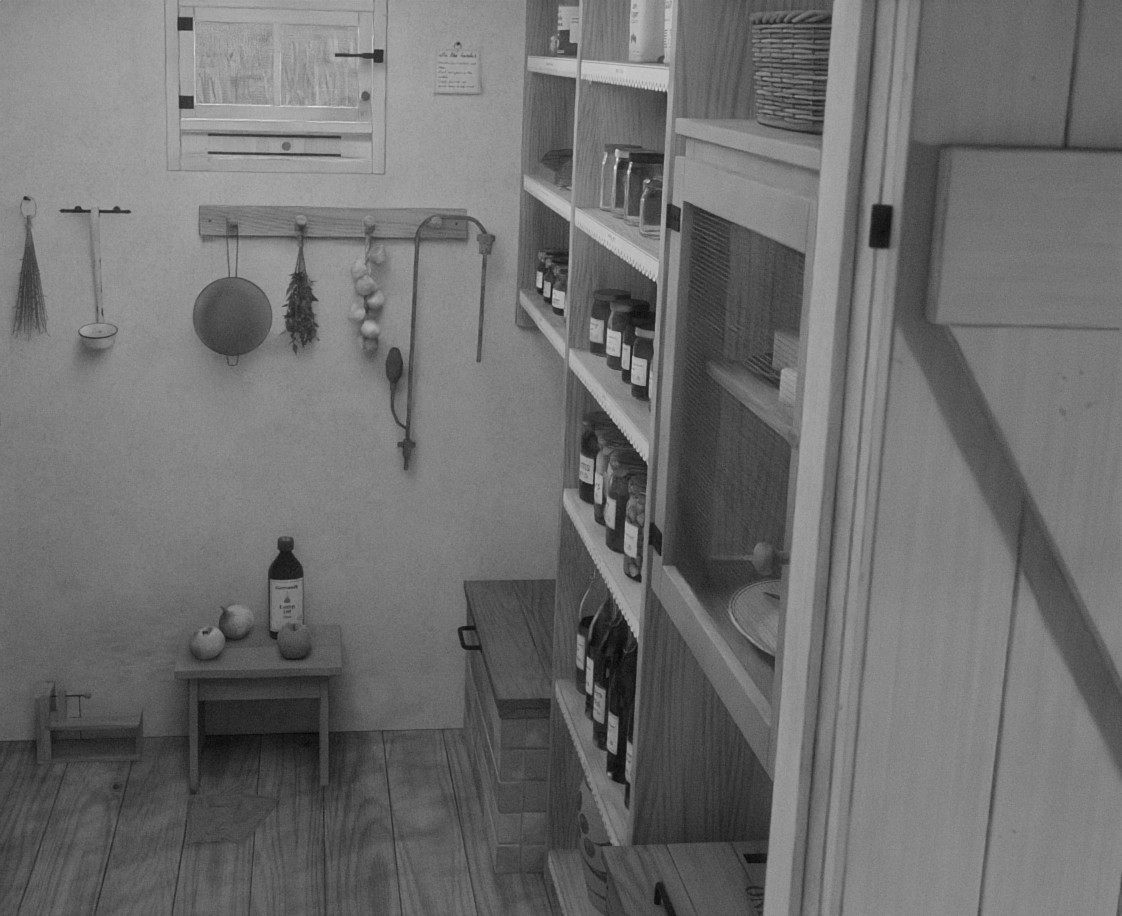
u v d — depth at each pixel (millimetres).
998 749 986
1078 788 993
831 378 1014
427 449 3509
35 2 3192
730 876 2052
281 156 3332
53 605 3488
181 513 3474
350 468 3497
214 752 3518
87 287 3336
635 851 2109
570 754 2947
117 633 3520
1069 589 962
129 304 3355
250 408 3438
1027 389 914
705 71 1972
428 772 3450
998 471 944
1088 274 897
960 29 883
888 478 943
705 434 1890
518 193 3400
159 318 3369
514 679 3035
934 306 901
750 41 1970
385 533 3542
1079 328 907
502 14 3309
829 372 1017
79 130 3260
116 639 3523
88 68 3234
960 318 901
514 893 2969
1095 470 926
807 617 1060
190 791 3335
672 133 1985
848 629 1009
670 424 1824
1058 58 888
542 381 3506
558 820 2976
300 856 3082
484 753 3229
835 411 1019
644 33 2481
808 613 1058
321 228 3346
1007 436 920
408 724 3657
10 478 3411
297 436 3465
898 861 1002
